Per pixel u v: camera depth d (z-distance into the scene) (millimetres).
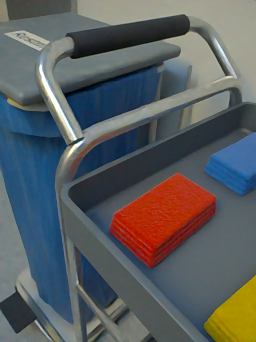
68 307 929
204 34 486
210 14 614
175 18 443
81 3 894
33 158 603
